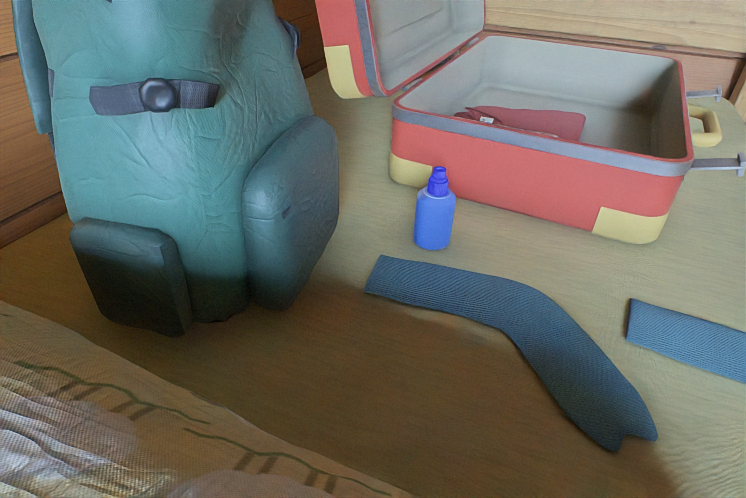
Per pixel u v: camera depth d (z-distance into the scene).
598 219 0.513
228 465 0.152
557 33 1.109
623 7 0.990
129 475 0.138
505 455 0.318
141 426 0.159
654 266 0.486
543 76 0.879
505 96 0.880
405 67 0.680
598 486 0.302
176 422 0.168
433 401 0.351
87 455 0.140
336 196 0.478
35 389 0.163
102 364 0.192
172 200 0.319
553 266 0.481
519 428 0.335
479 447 0.323
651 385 0.368
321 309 0.427
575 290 0.453
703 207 0.591
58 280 0.445
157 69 0.286
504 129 0.510
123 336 0.393
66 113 0.304
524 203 0.543
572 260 0.490
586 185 0.502
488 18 1.097
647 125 0.783
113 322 0.405
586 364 0.376
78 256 0.342
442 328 0.410
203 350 0.384
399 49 0.717
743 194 0.626
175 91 0.294
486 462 0.314
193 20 0.287
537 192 0.530
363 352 0.388
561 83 0.872
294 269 0.396
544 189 0.524
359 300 0.438
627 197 0.489
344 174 0.631
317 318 0.418
